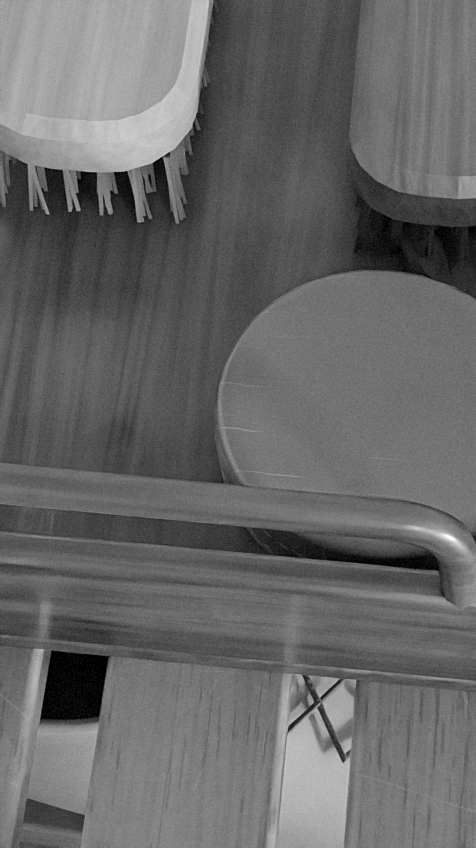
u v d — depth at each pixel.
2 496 0.364
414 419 0.431
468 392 0.435
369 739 0.423
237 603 0.397
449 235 0.489
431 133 0.451
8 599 0.409
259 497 0.361
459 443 0.427
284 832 0.638
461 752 0.421
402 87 0.459
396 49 0.465
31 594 0.405
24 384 0.466
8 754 0.421
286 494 0.362
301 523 0.361
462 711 0.426
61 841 0.683
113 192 0.497
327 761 0.631
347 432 0.429
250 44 0.524
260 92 0.515
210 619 0.406
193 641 0.419
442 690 0.429
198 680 0.431
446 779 0.418
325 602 0.391
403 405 0.433
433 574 0.390
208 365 0.468
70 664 0.700
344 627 0.402
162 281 0.482
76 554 0.392
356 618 0.397
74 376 0.467
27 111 0.450
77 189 0.495
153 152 0.459
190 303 0.478
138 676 0.431
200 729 0.424
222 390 0.434
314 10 0.531
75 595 0.403
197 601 0.398
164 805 0.415
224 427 0.429
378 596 0.388
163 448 0.456
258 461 0.425
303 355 0.440
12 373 0.467
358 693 0.430
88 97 0.452
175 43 0.461
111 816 0.414
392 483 0.422
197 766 0.420
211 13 0.487
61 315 0.476
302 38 0.525
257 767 0.420
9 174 0.493
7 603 0.411
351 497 0.362
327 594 0.389
